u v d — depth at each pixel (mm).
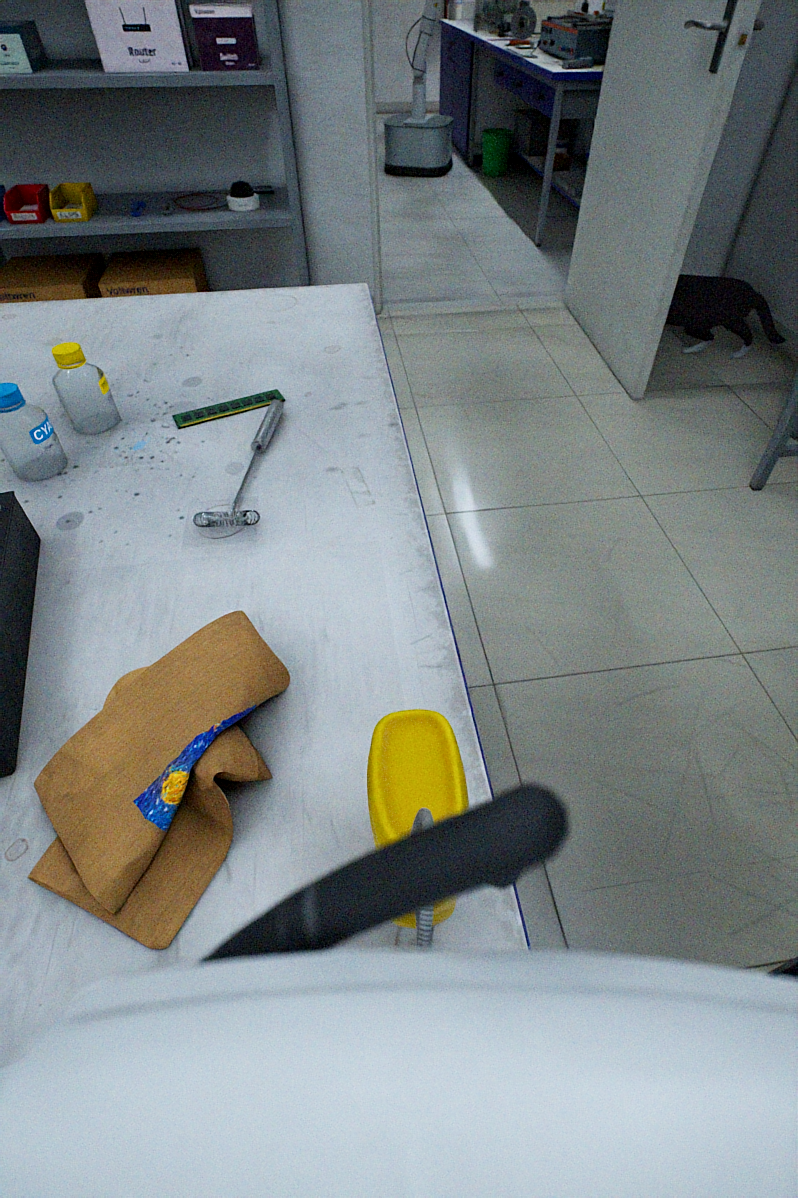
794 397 1660
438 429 2103
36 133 2118
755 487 1860
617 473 1932
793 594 1574
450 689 468
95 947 347
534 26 3749
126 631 506
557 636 1477
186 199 2215
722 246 2741
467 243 3440
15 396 596
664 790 1208
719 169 2512
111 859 349
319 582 545
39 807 403
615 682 1385
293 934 54
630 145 2086
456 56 4605
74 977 337
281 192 2281
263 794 410
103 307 961
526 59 3157
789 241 2413
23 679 467
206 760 364
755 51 2246
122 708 397
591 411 2190
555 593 1574
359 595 535
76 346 661
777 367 2431
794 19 2196
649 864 1110
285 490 637
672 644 1460
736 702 1349
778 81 2324
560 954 50
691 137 1729
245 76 1790
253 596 534
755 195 2571
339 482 647
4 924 355
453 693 465
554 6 3852
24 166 2178
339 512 612
